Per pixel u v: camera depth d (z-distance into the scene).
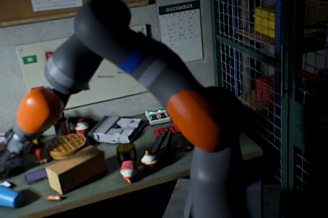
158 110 2.048
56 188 1.532
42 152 1.729
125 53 1.081
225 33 2.096
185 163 1.615
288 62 1.446
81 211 2.177
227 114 1.089
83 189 1.530
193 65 2.106
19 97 1.893
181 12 1.979
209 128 1.065
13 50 1.812
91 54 1.196
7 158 1.491
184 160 1.637
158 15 1.953
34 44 1.816
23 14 1.761
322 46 1.734
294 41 1.389
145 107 2.108
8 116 1.910
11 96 1.881
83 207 2.172
